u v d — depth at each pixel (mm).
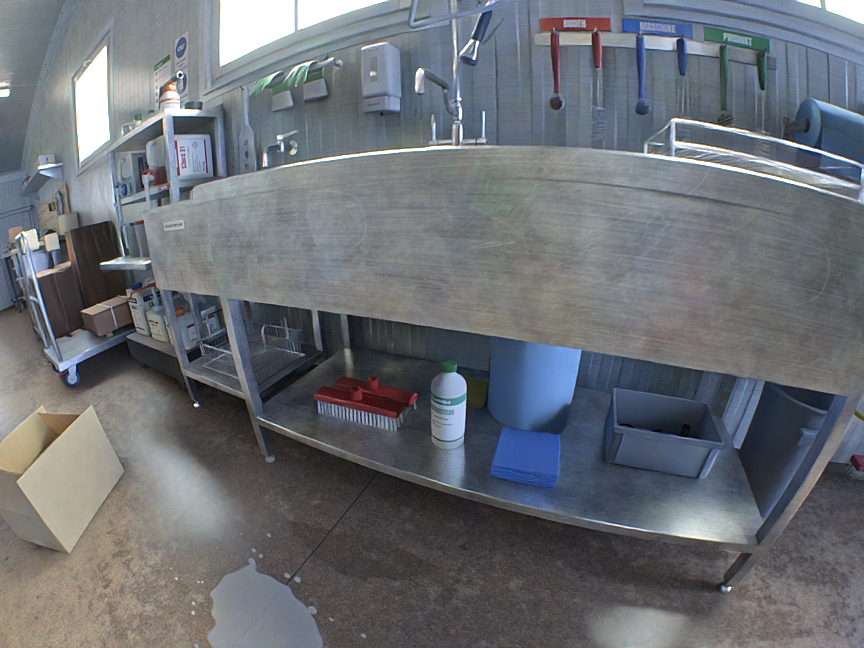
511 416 991
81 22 1651
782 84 553
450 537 890
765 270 371
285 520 935
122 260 1470
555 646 586
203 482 1047
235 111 1365
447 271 596
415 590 746
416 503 1006
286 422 1047
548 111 910
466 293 597
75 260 2109
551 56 802
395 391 1102
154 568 722
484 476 835
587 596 686
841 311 322
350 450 935
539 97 901
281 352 1501
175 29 1307
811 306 348
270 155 1378
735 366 438
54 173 2514
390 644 620
